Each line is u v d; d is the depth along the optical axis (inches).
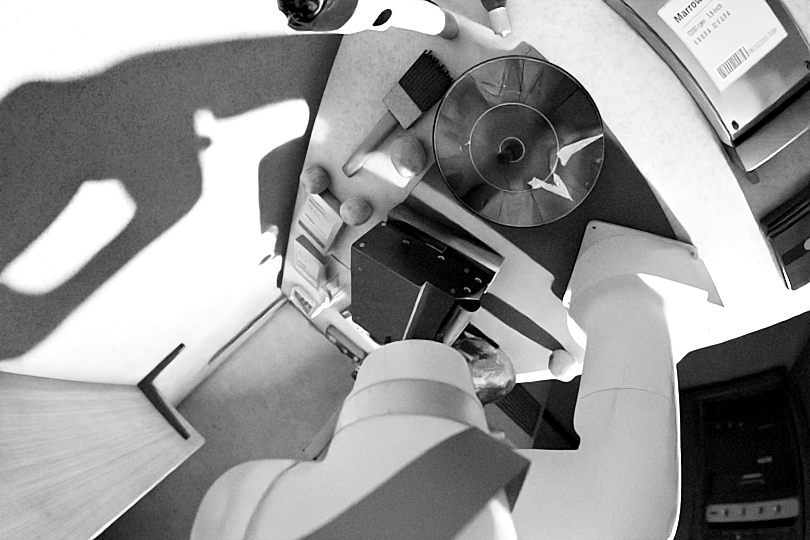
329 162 15.51
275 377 47.80
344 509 2.15
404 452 2.84
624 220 8.07
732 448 23.04
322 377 52.47
